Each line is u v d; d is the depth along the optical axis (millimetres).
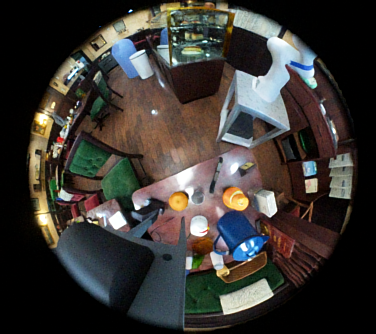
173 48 515
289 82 302
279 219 285
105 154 511
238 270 366
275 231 207
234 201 251
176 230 357
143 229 108
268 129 1004
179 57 478
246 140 859
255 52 483
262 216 337
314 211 363
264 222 290
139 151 1064
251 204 345
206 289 296
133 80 1223
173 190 372
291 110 476
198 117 1059
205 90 913
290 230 193
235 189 301
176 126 1063
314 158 391
